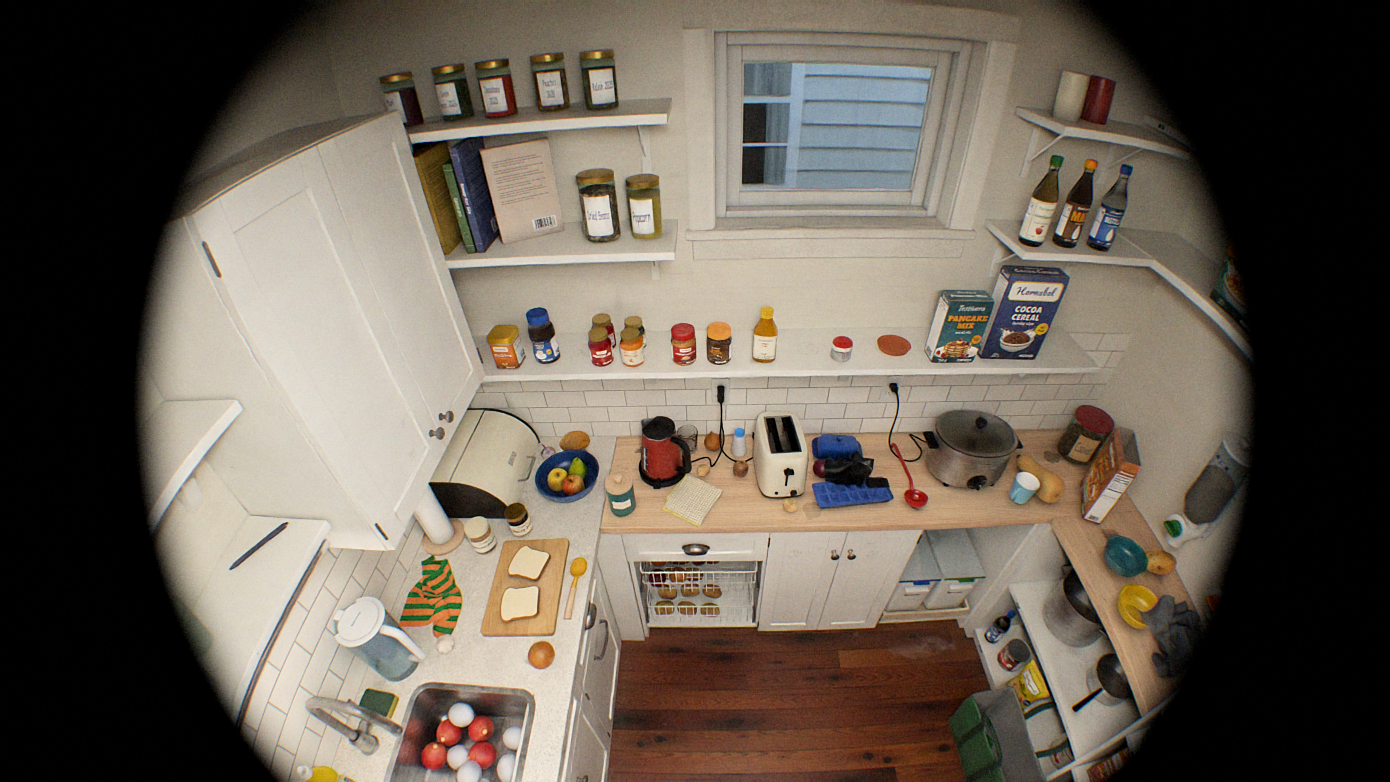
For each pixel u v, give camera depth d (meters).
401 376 1.040
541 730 1.171
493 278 1.546
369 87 1.171
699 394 1.838
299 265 0.748
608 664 1.883
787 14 1.073
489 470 1.660
